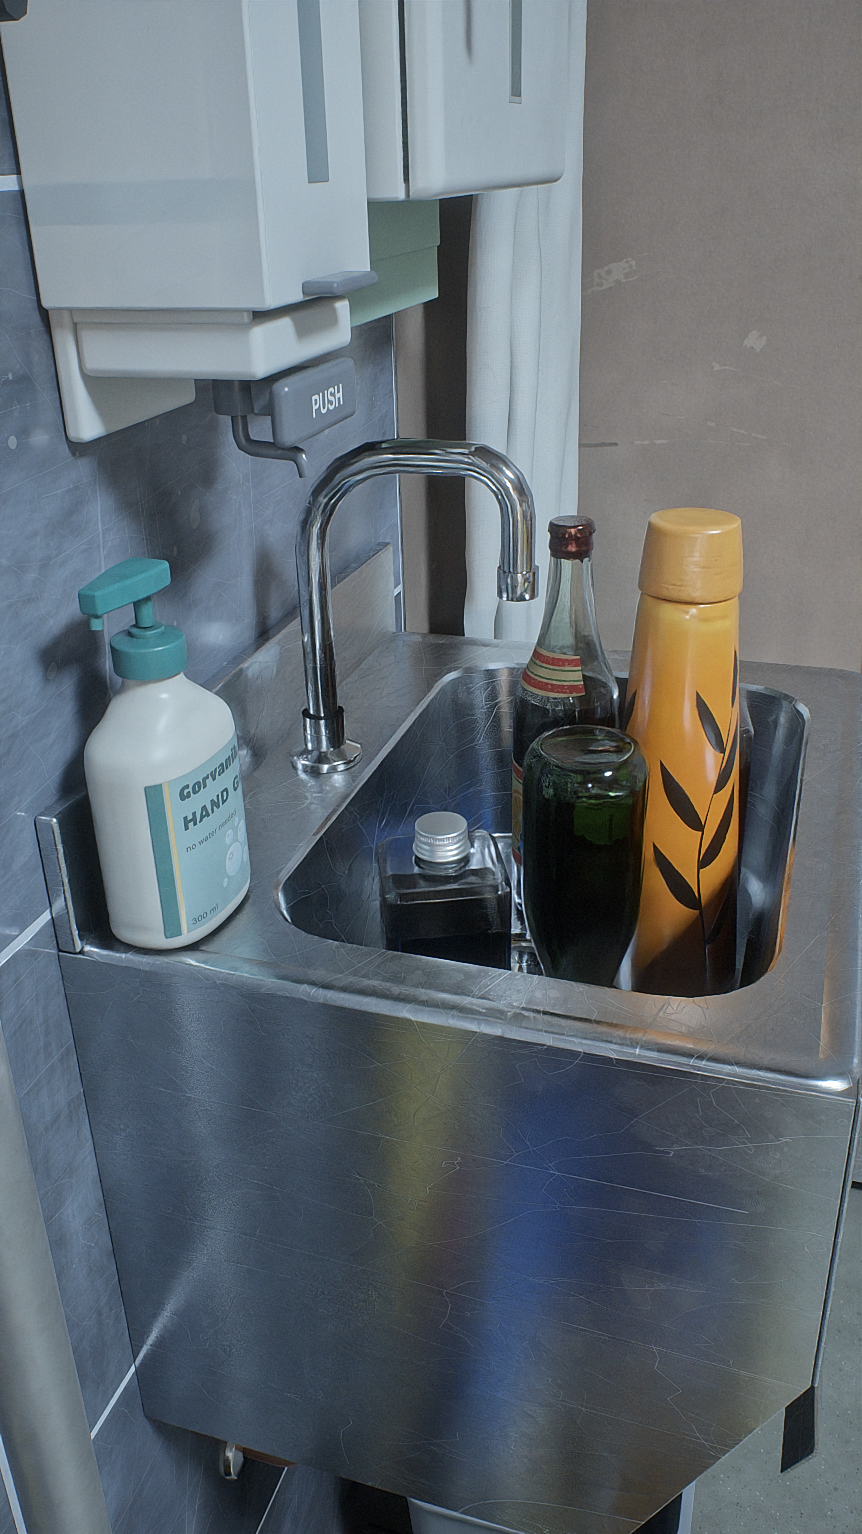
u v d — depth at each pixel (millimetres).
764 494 1267
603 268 1225
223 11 443
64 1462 344
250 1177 609
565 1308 578
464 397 1135
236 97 454
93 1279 655
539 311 1006
